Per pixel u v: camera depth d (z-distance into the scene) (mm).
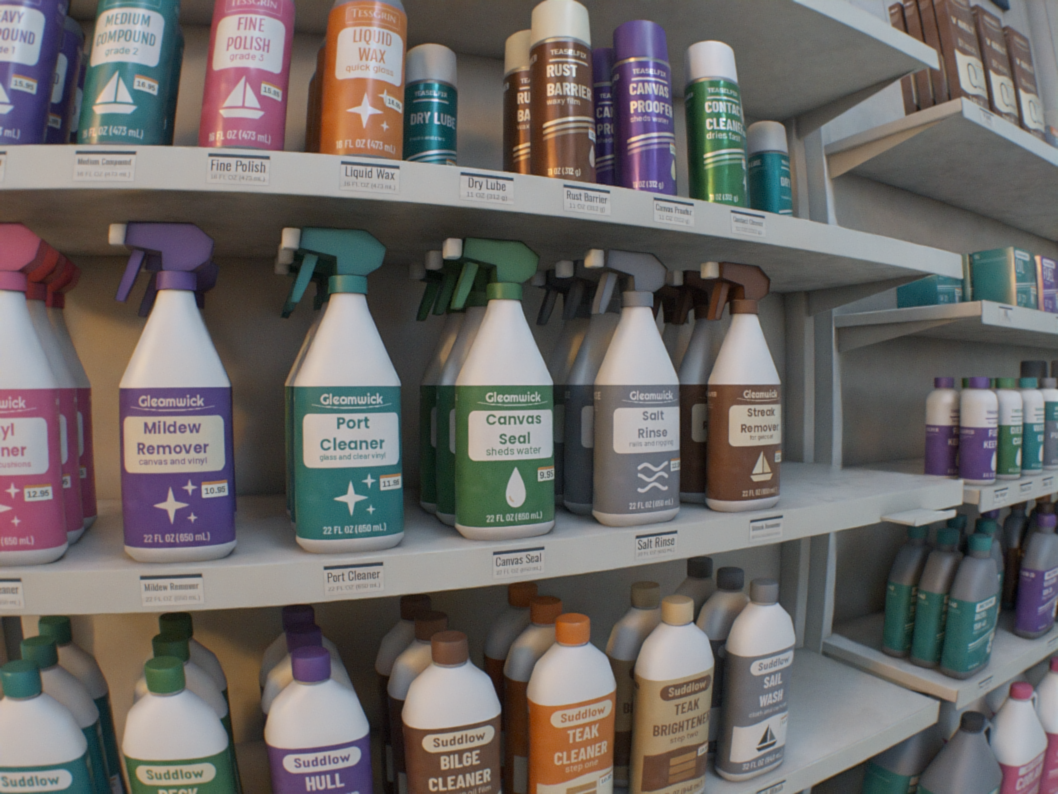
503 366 590
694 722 679
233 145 494
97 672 574
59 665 516
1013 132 927
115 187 446
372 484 544
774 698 726
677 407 668
